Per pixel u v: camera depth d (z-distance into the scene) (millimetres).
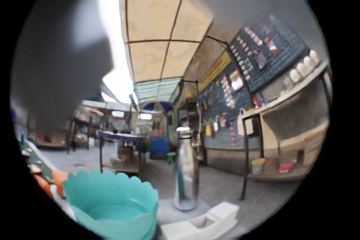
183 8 1348
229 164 967
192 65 2881
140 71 2692
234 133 1042
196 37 2150
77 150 1241
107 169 1018
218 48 1617
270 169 240
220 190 536
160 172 1338
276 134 451
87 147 1673
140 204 102
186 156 189
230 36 1252
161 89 4296
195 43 2349
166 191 694
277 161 258
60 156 508
